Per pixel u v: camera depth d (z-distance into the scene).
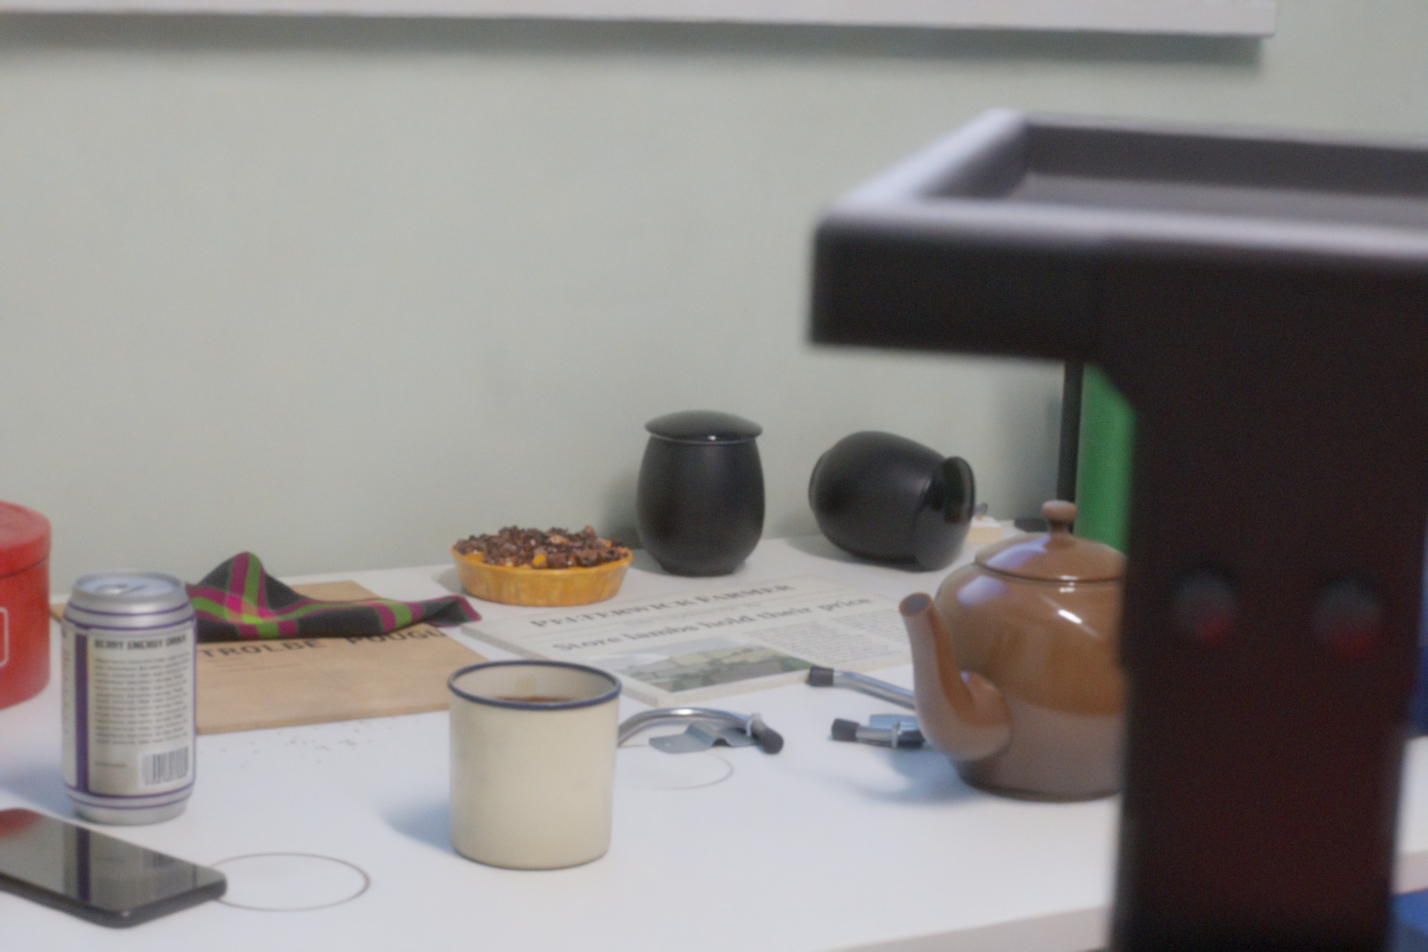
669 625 1.812
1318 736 0.387
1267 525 0.381
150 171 1.849
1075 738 1.465
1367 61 2.328
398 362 1.960
